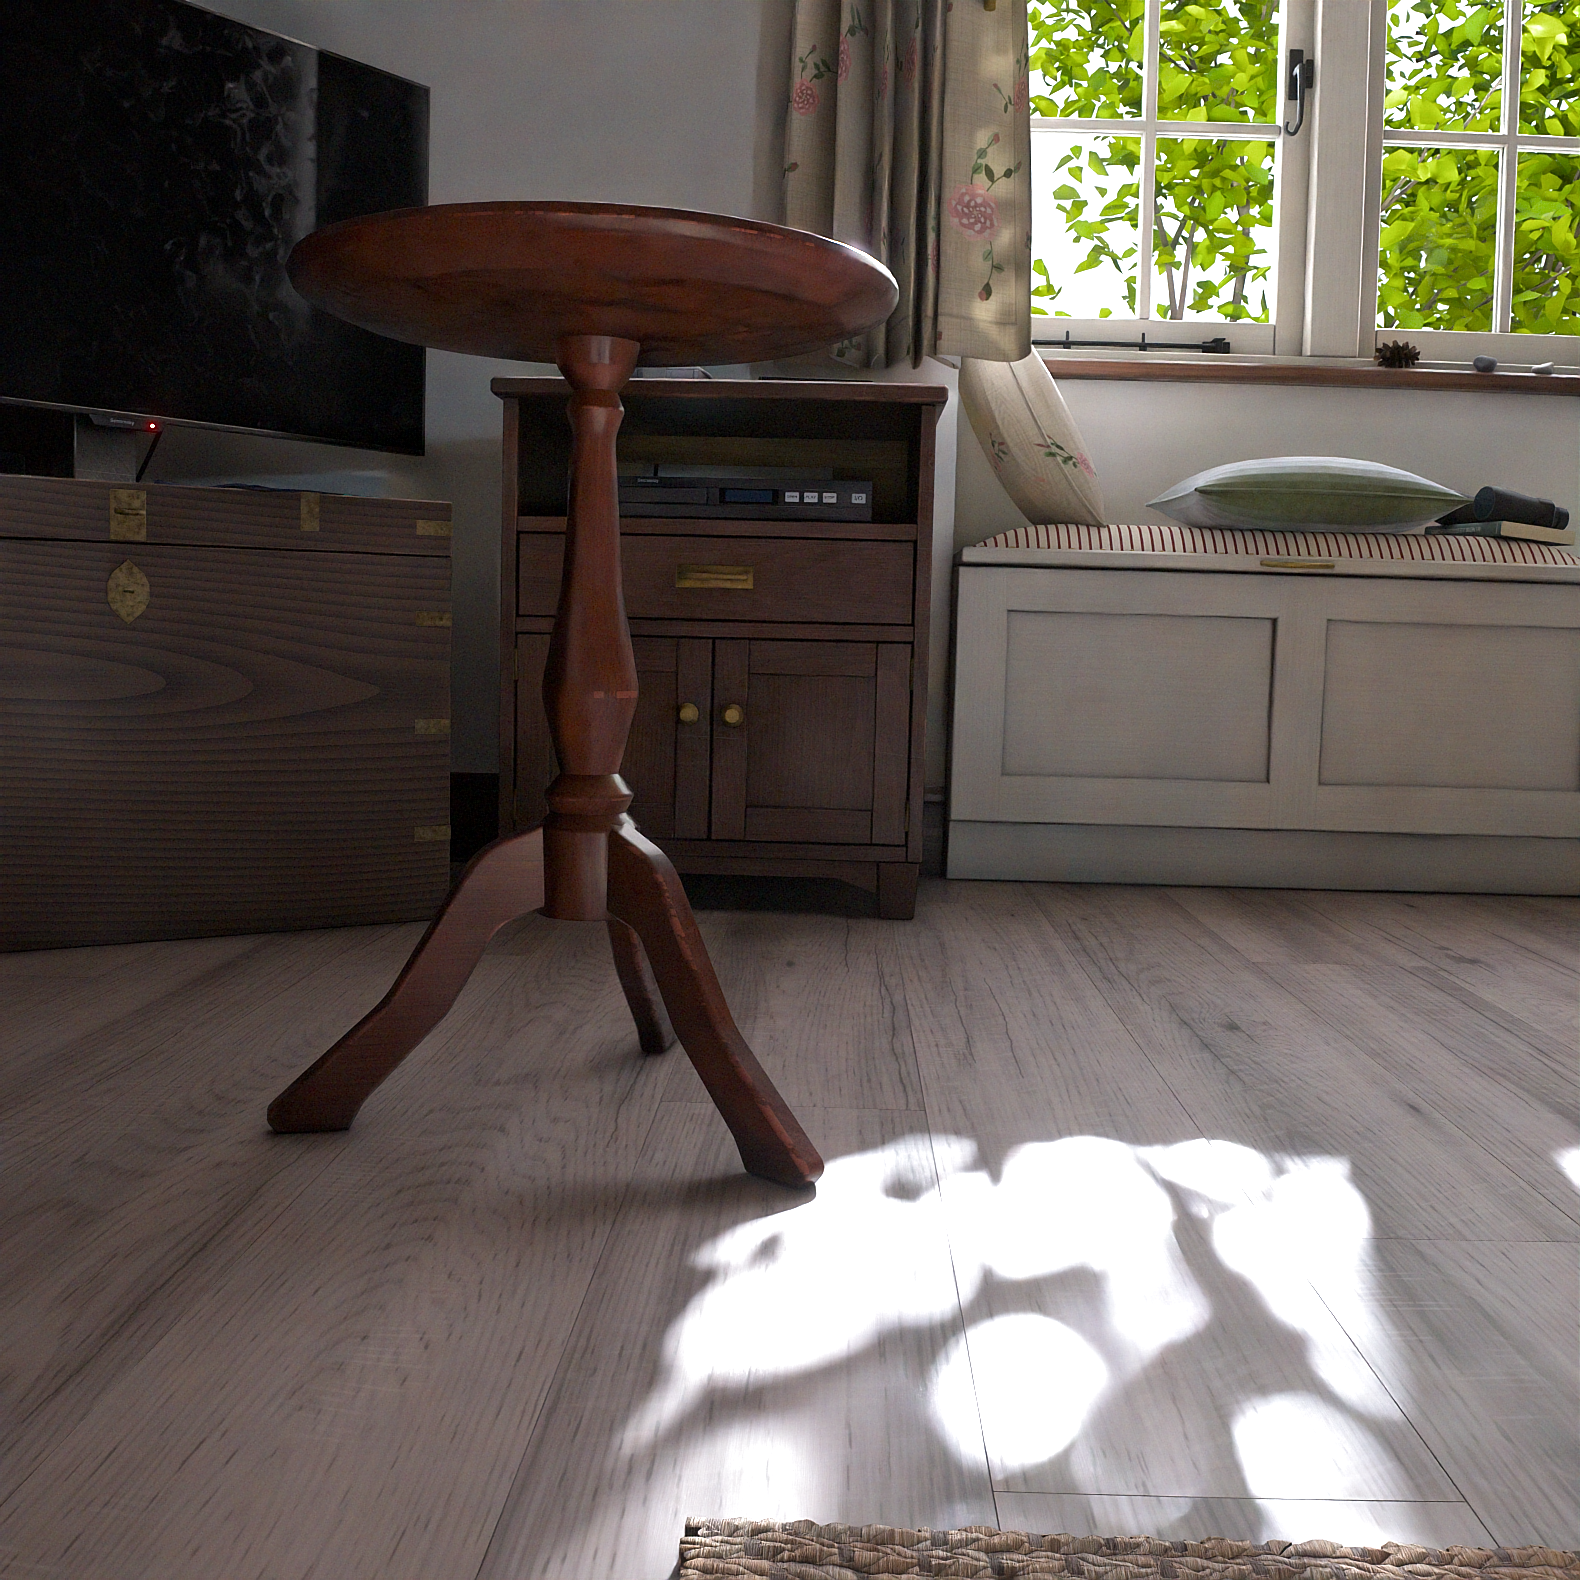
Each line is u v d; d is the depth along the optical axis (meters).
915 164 2.014
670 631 1.844
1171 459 2.461
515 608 1.848
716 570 1.834
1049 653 2.147
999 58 2.044
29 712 1.538
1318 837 2.169
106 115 1.737
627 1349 0.732
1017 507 2.477
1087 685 2.149
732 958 1.628
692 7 2.150
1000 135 2.049
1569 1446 0.652
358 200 2.023
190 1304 0.762
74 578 1.550
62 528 1.539
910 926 1.834
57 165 1.697
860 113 2.070
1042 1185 0.970
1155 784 2.146
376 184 2.044
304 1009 1.362
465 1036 1.289
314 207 1.970
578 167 2.176
